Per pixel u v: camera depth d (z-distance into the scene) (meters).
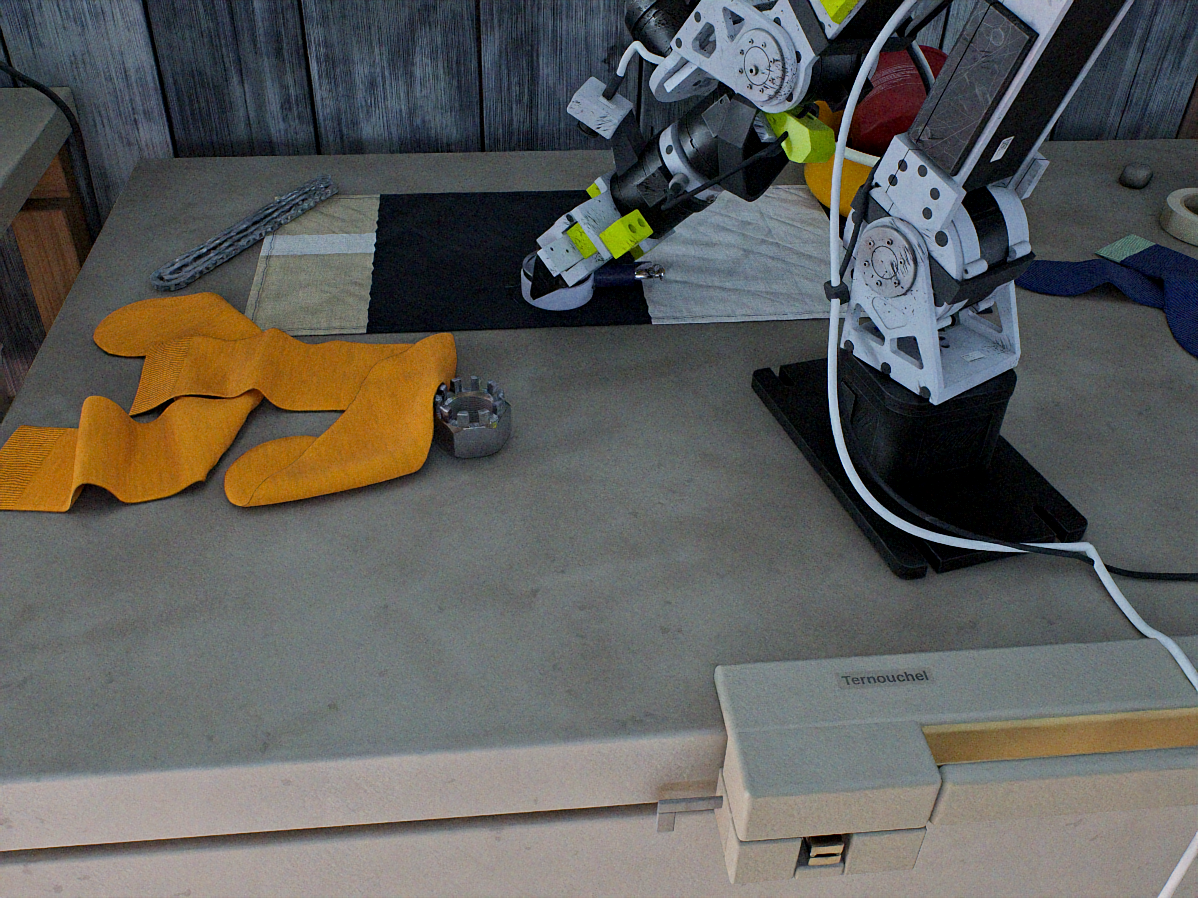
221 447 0.715
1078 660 0.589
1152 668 0.586
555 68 1.159
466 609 0.623
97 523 0.671
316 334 0.839
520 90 1.169
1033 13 0.526
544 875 0.633
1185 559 0.669
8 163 0.971
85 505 0.684
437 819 0.601
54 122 1.067
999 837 0.657
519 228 0.980
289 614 0.617
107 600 0.622
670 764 0.576
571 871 0.633
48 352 0.814
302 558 0.652
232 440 0.727
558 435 0.750
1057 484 0.722
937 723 0.558
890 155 0.614
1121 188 1.080
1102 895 0.710
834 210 0.666
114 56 1.106
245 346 0.809
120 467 0.695
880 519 0.674
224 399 0.753
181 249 0.941
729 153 0.734
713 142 0.746
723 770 0.570
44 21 1.080
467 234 0.969
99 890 0.599
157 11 1.086
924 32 1.174
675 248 0.956
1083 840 0.668
